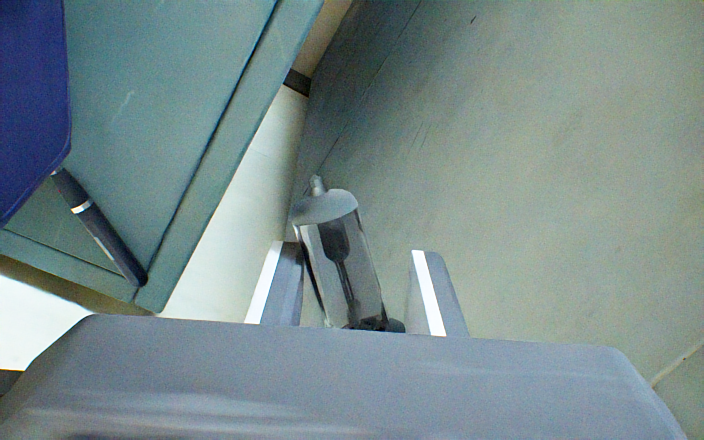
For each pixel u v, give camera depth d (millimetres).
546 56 341
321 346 99
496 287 284
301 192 865
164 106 471
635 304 201
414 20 689
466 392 92
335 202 149
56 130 440
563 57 323
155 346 96
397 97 602
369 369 95
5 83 354
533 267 264
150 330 99
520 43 383
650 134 232
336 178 692
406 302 169
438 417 87
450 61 497
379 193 516
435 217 385
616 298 210
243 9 432
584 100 285
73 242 539
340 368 94
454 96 451
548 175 285
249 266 776
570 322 227
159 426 83
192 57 450
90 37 442
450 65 492
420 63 579
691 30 237
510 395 92
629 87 257
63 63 435
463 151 390
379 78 724
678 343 179
